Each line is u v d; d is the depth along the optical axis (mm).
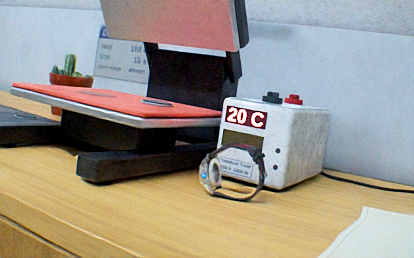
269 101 708
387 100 895
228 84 876
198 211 513
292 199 637
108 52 1232
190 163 719
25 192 460
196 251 390
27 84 701
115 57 1219
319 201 646
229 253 398
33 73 1379
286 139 652
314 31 972
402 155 874
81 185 532
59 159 644
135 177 622
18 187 472
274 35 1013
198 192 599
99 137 692
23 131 670
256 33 1033
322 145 803
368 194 738
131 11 827
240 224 489
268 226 496
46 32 1362
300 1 1007
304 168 730
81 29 1288
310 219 547
